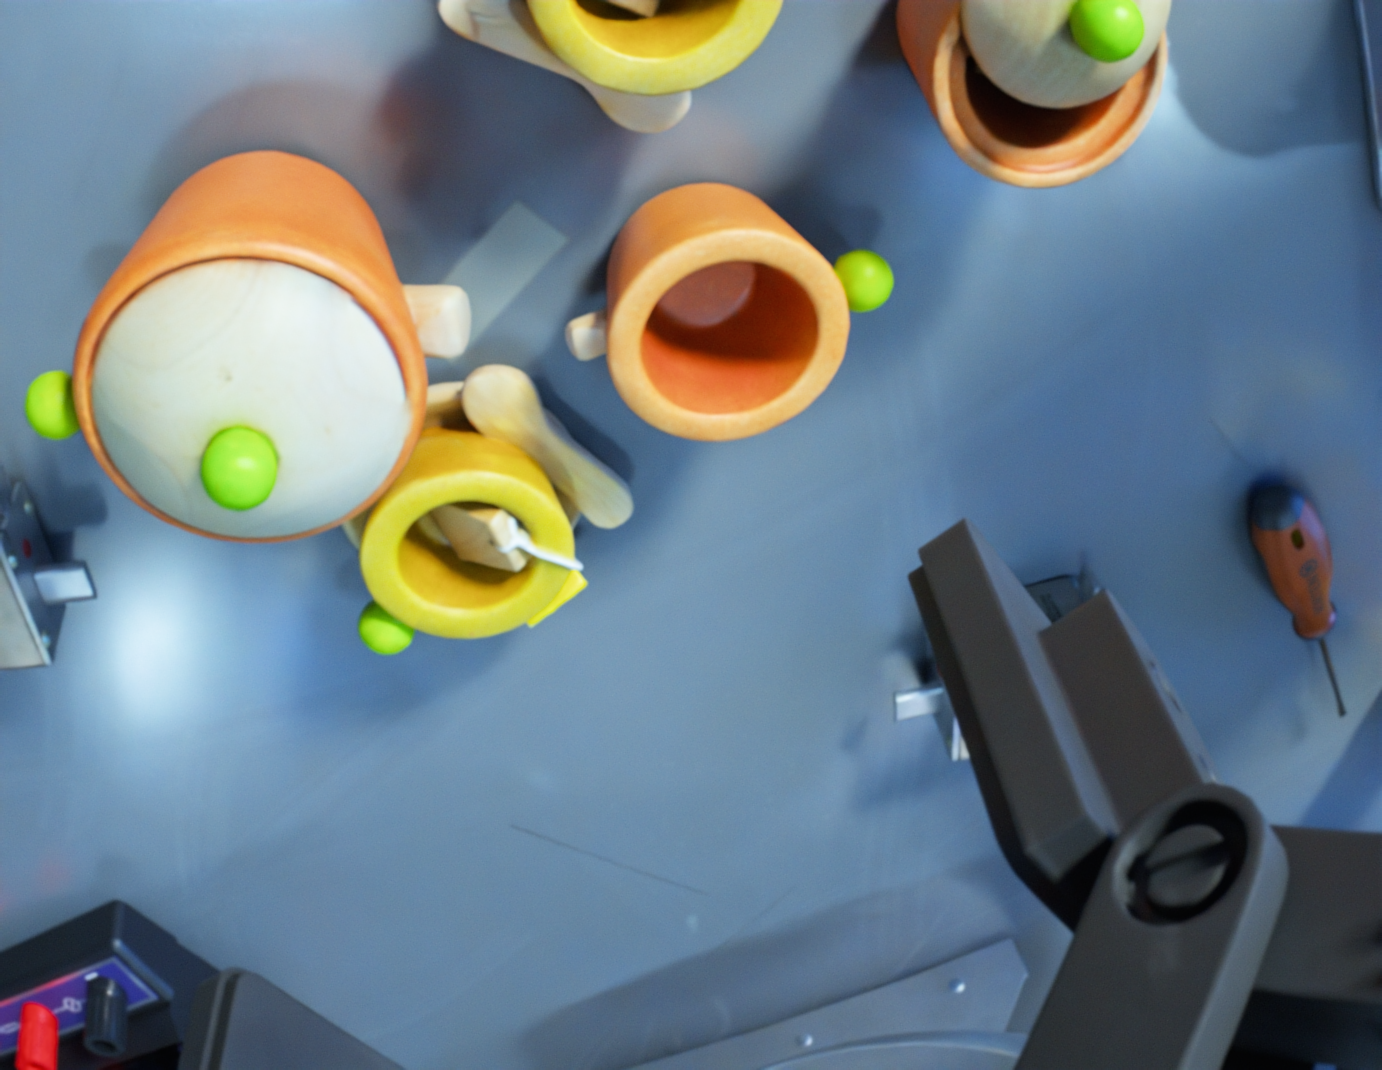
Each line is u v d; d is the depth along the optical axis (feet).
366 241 0.915
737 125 1.069
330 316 0.831
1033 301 1.209
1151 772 0.300
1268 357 1.297
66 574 1.117
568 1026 1.726
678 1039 1.792
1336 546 1.478
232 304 0.806
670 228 1.002
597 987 1.680
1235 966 0.230
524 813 1.460
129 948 1.406
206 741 1.327
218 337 0.802
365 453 0.872
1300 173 1.184
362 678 1.313
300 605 1.251
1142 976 0.239
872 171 1.111
